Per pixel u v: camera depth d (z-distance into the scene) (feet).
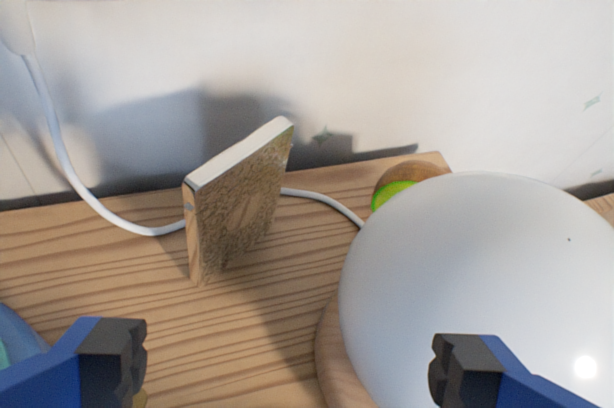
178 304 0.818
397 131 1.145
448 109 1.132
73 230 0.871
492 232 0.457
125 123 0.851
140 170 0.974
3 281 0.794
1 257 0.818
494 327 0.424
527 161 1.526
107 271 0.834
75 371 0.289
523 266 0.434
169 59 0.763
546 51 1.058
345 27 0.819
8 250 0.828
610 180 1.923
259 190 0.744
